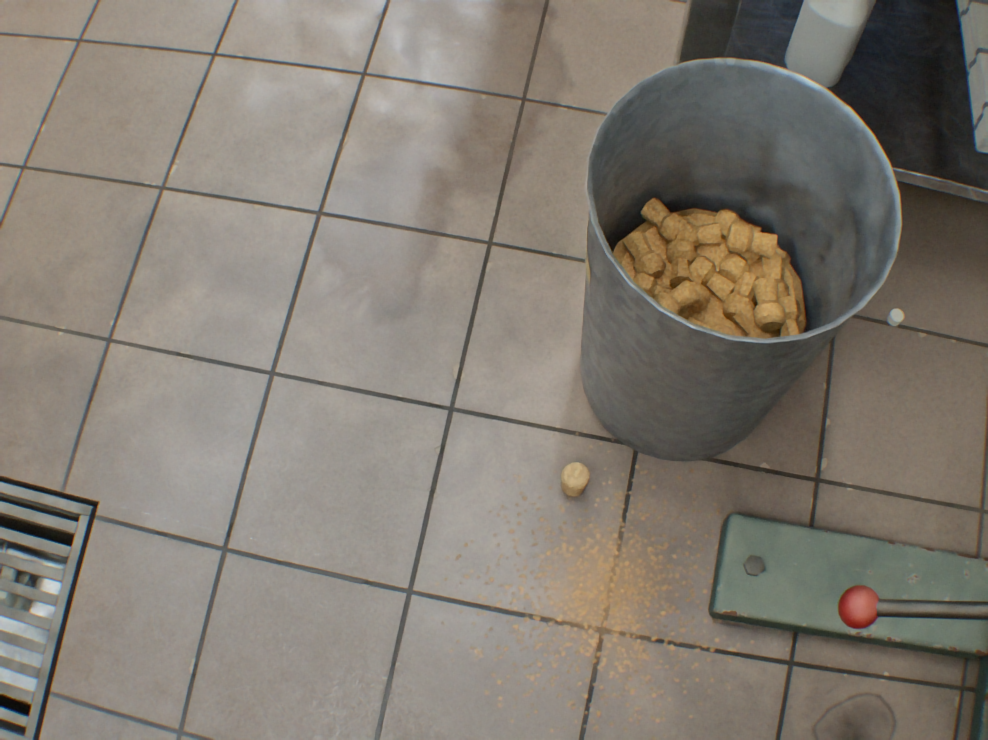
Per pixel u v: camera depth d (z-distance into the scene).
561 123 1.385
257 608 1.185
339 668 1.164
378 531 1.214
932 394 1.264
